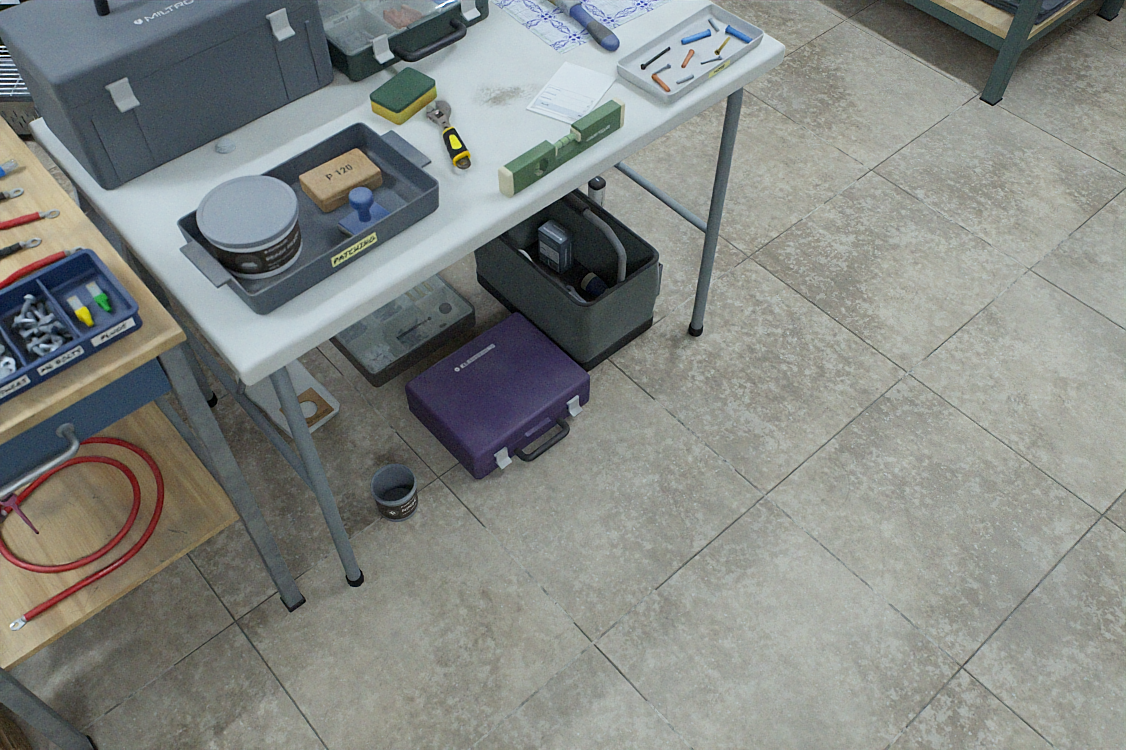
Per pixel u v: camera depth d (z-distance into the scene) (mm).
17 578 1485
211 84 1400
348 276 1302
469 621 1776
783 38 2820
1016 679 1714
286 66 1466
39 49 1288
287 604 1769
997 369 2114
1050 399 2067
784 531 1883
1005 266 2292
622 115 1462
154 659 1735
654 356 2136
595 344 2045
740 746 1646
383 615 1783
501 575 1829
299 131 1476
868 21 2868
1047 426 2027
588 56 1585
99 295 1180
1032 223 2376
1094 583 1820
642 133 1478
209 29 1347
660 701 1690
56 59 1276
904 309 2215
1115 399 2067
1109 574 1831
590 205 2118
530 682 1710
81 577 1486
